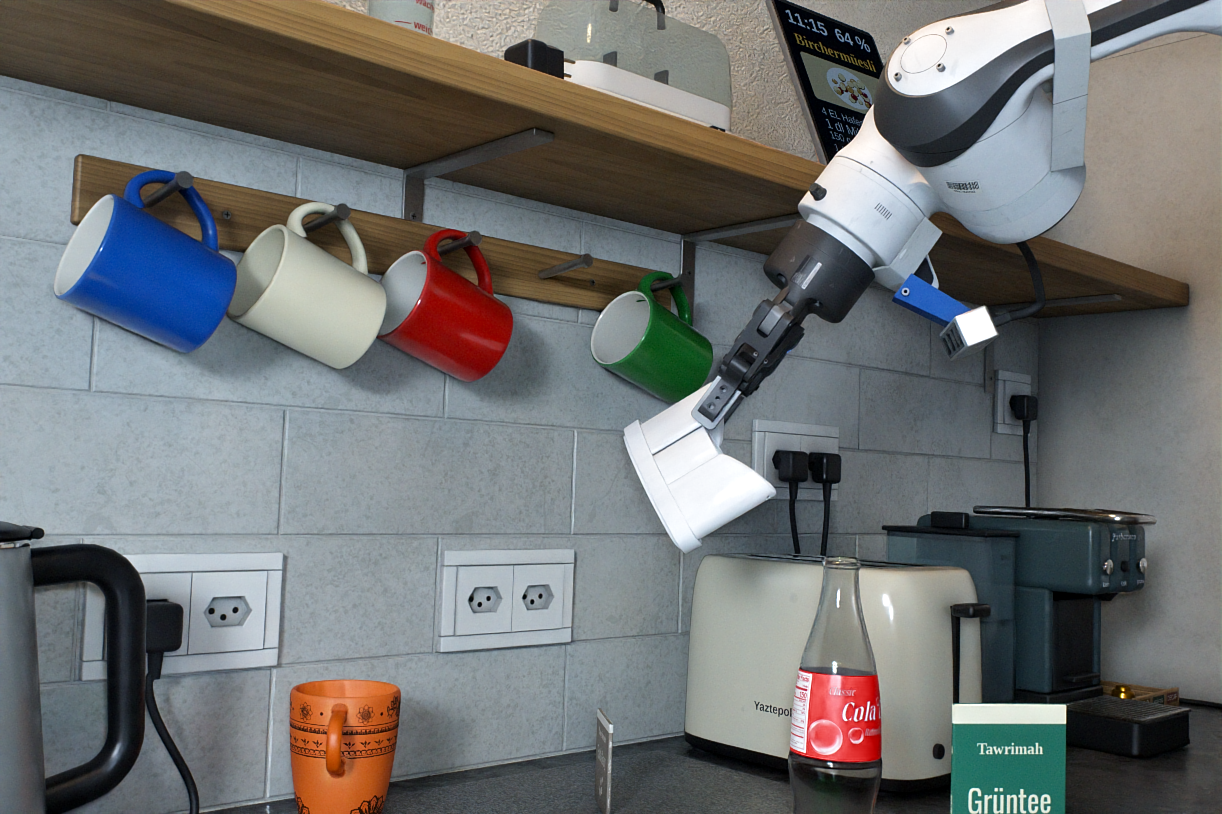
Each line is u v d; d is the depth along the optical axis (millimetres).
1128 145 1670
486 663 1075
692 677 1168
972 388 1626
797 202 1097
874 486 1471
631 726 1190
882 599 1026
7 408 814
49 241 835
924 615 1027
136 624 755
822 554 1352
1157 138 1641
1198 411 1575
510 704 1091
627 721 1187
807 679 763
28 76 817
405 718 1017
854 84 1308
